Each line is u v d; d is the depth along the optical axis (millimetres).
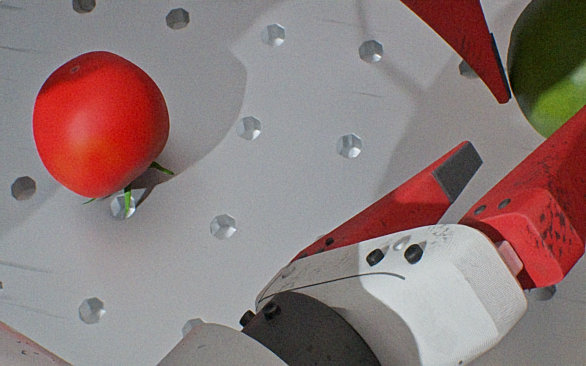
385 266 467
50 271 717
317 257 525
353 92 745
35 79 765
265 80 752
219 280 707
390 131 733
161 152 740
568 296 688
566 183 471
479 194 714
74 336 701
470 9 558
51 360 372
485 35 562
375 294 462
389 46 754
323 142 734
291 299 481
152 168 736
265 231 716
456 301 454
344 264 496
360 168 726
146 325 700
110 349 697
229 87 752
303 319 473
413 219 564
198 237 718
